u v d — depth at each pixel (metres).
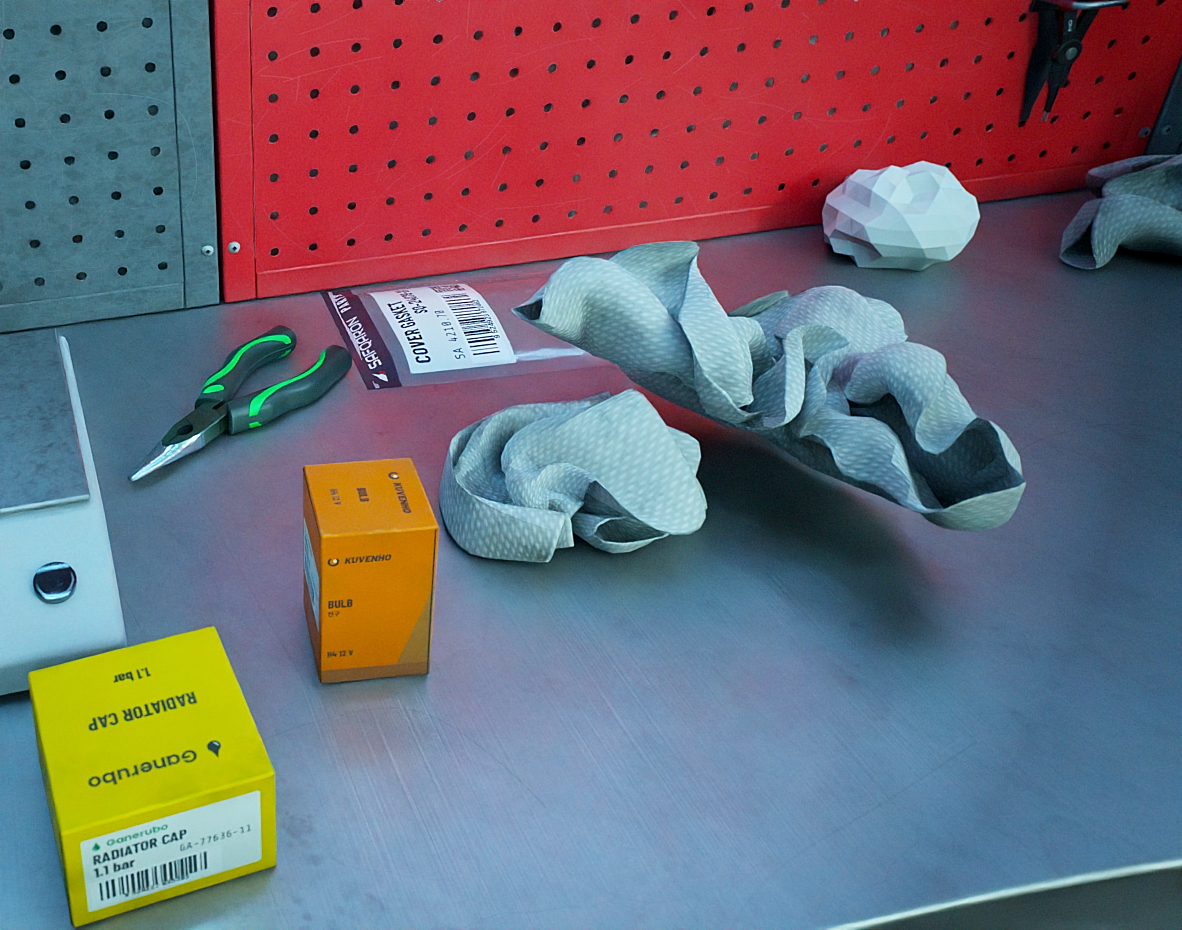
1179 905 0.423
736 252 0.811
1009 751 0.448
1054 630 0.501
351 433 0.633
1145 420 0.631
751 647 0.495
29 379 0.605
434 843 0.417
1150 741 0.453
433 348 0.692
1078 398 0.650
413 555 0.453
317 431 0.635
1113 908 0.416
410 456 0.614
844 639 0.498
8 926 0.394
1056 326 0.716
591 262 0.553
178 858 0.392
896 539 0.552
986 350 0.694
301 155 0.726
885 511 0.569
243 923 0.393
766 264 0.795
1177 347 0.693
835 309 0.634
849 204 0.780
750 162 0.806
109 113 0.709
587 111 0.758
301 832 0.422
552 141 0.762
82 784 0.387
